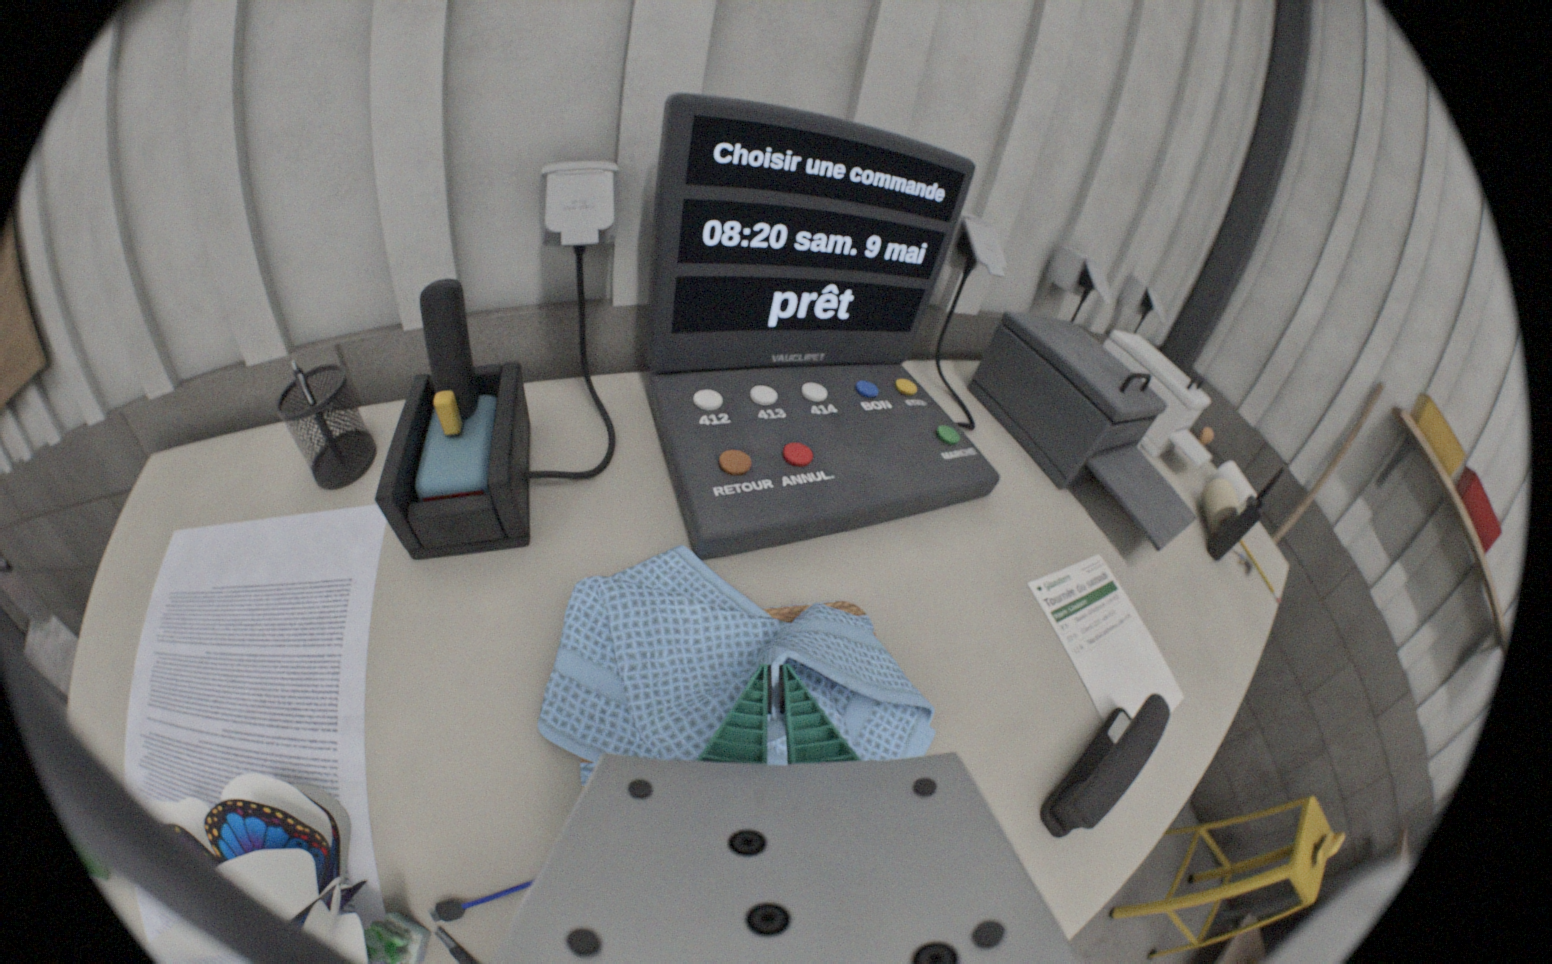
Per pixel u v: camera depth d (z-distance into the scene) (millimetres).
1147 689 304
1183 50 343
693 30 296
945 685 307
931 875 58
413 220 330
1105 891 165
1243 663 321
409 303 386
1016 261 651
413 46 210
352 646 238
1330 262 417
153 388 232
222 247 219
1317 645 510
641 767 97
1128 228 663
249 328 294
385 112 242
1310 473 600
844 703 283
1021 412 552
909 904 52
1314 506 585
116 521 248
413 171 297
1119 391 446
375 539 307
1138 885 630
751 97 380
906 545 406
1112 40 351
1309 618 560
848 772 96
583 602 293
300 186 251
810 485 394
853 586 366
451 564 312
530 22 253
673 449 403
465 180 342
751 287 432
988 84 411
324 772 165
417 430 318
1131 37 334
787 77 371
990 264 475
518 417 356
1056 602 376
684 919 51
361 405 435
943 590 374
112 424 190
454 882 150
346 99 220
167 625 156
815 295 462
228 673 171
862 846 70
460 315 301
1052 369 494
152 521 206
